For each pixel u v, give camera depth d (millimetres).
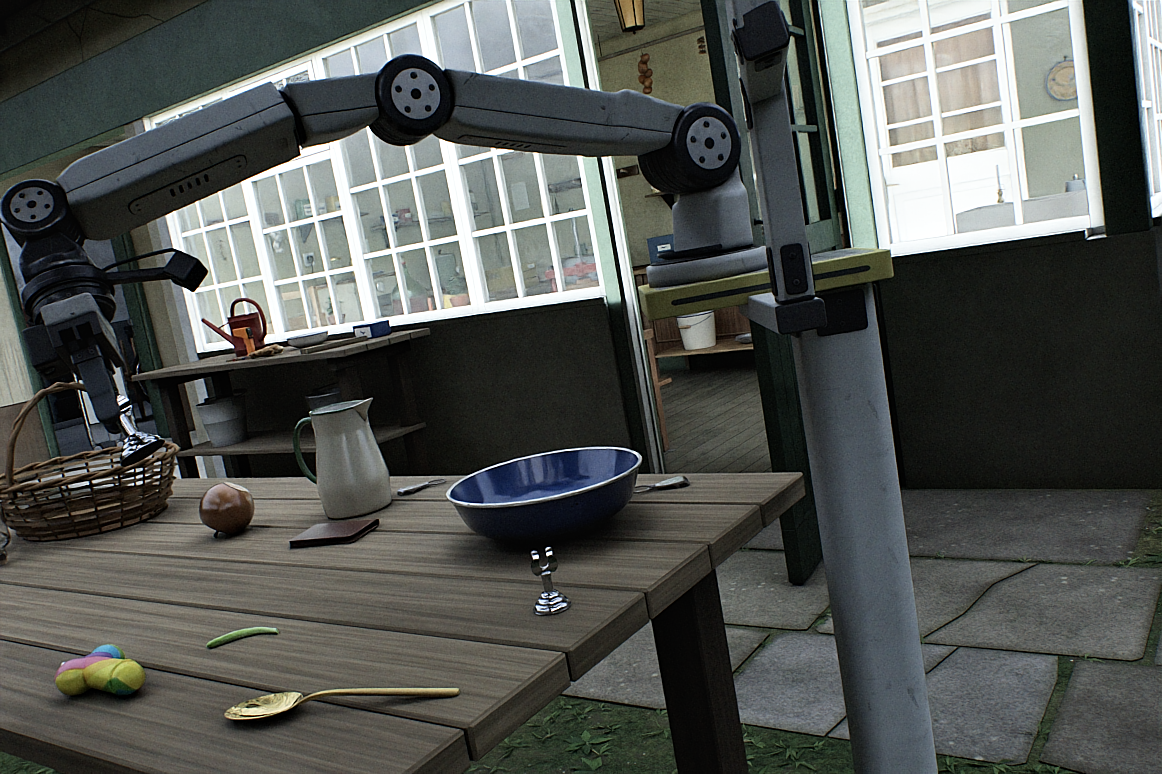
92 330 792
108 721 881
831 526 1127
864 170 3447
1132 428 3133
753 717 2171
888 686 1141
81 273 812
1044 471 3312
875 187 3465
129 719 877
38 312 802
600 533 1170
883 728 1148
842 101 3437
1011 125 3184
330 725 791
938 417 3473
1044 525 2986
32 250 821
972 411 3402
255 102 892
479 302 4612
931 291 3392
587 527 1140
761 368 2770
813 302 884
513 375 4536
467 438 4787
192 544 1488
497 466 1309
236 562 1351
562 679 844
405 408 4719
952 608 2529
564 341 4328
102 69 5796
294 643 991
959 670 2209
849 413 1094
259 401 5652
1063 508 3098
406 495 1553
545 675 826
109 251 13299
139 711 890
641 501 1275
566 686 848
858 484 1106
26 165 6558
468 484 1267
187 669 973
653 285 1100
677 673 1276
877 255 1034
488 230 4496
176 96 5463
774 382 2770
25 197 830
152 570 1378
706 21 2638
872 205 3483
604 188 4042
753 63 626
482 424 4712
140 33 5516
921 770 1155
